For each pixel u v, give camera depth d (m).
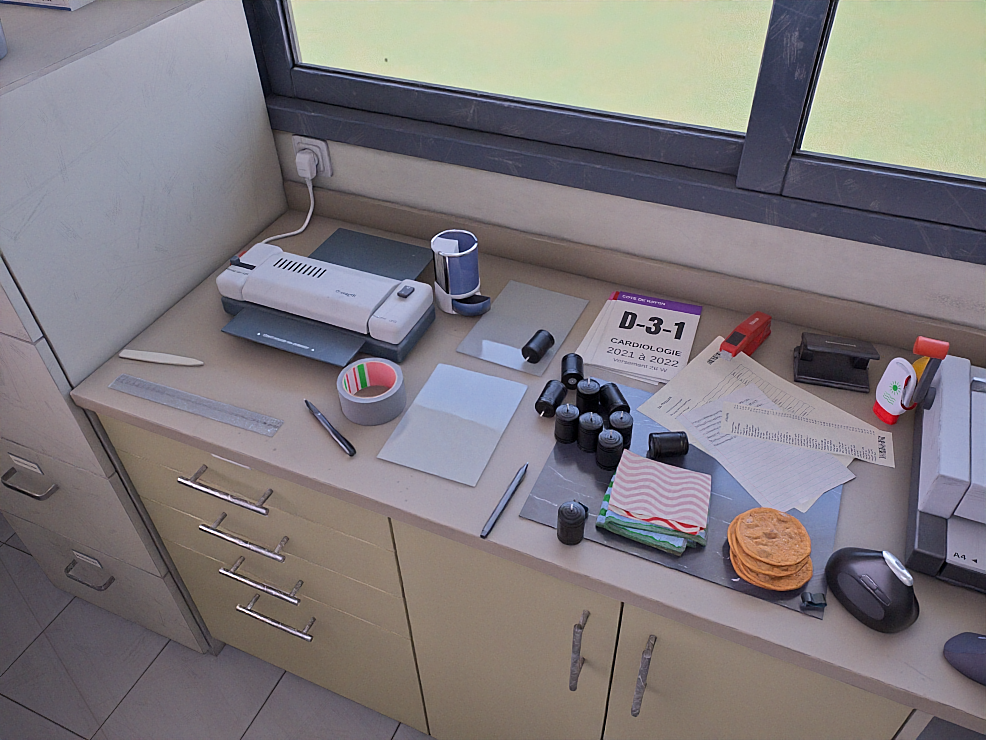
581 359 1.245
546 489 1.085
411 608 1.293
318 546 1.290
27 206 1.116
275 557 1.284
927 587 0.962
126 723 1.752
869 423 1.165
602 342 1.310
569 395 1.225
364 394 1.239
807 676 0.962
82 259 1.224
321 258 1.460
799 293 1.304
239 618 1.655
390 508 1.078
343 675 1.615
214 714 1.761
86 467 1.403
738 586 0.966
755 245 1.305
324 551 1.293
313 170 1.566
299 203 1.642
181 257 1.417
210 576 1.572
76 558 1.752
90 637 1.909
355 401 1.156
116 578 1.727
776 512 1.003
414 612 1.298
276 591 1.384
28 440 1.434
